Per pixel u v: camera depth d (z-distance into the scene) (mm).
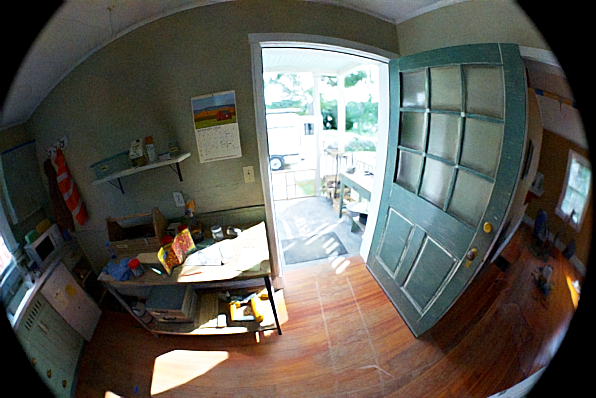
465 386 368
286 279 1785
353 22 772
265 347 1114
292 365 970
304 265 1959
